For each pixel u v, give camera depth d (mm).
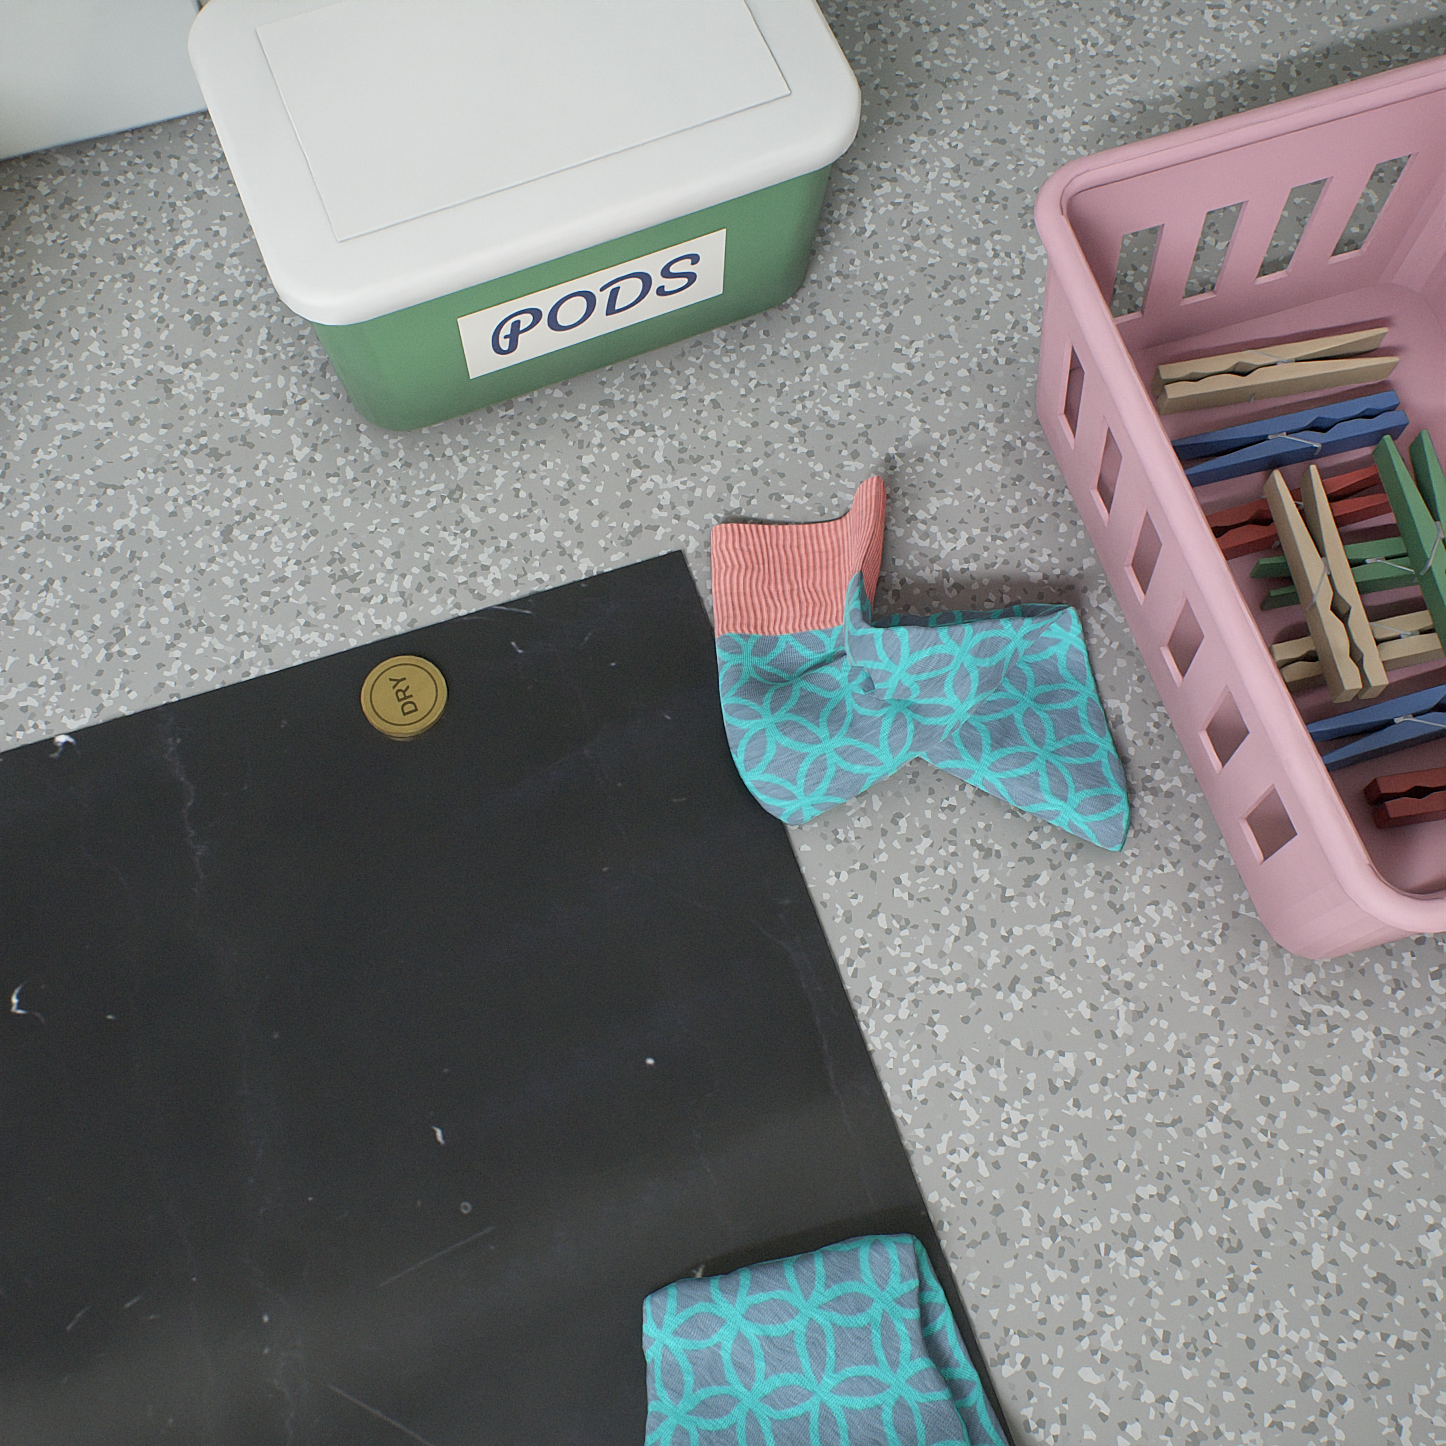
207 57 498
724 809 497
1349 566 514
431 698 510
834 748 489
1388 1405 434
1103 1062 468
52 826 500
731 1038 471
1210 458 537
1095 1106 463
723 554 523
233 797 502
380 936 485
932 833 494
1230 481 533
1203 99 595
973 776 494
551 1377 439
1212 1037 470
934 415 549
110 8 554
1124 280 567
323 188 478
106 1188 460
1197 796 497
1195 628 514
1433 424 539
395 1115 465
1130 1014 472
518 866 492
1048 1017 473
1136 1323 442
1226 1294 444
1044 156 588
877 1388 425
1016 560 528
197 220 586
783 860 491
